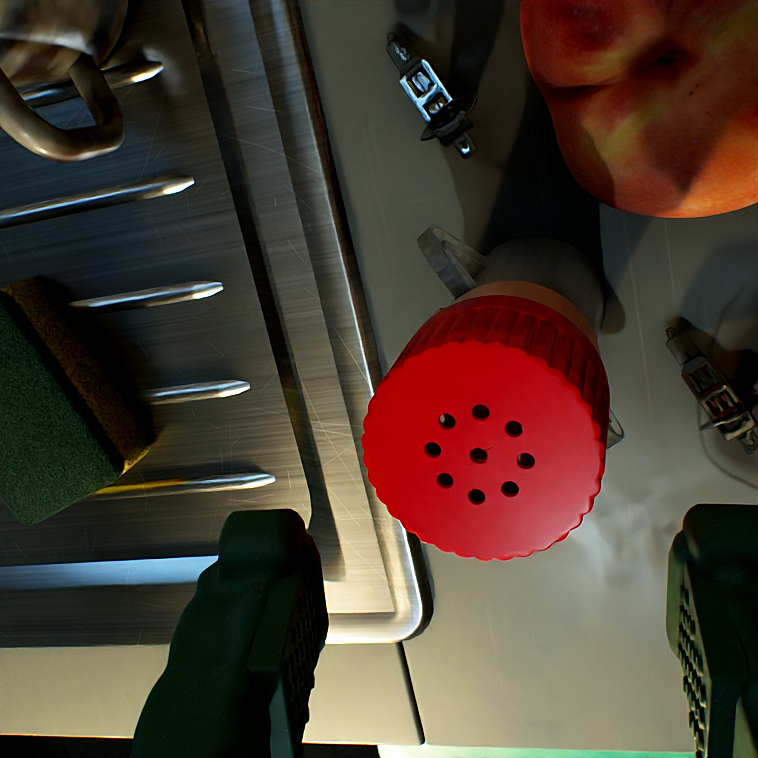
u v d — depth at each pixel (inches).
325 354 13.99
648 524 13.56
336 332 13.76
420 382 7.97
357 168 12.92
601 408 8.03
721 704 4.94
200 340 14.82
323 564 15.39
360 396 14.00
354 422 14.23
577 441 7.74
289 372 14.33
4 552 17.76
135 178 14.14
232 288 14.33
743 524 5.77
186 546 16.41
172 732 4.97
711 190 9.13
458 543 8.43
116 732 18.42
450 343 7.76
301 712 5.87
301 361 14.15
